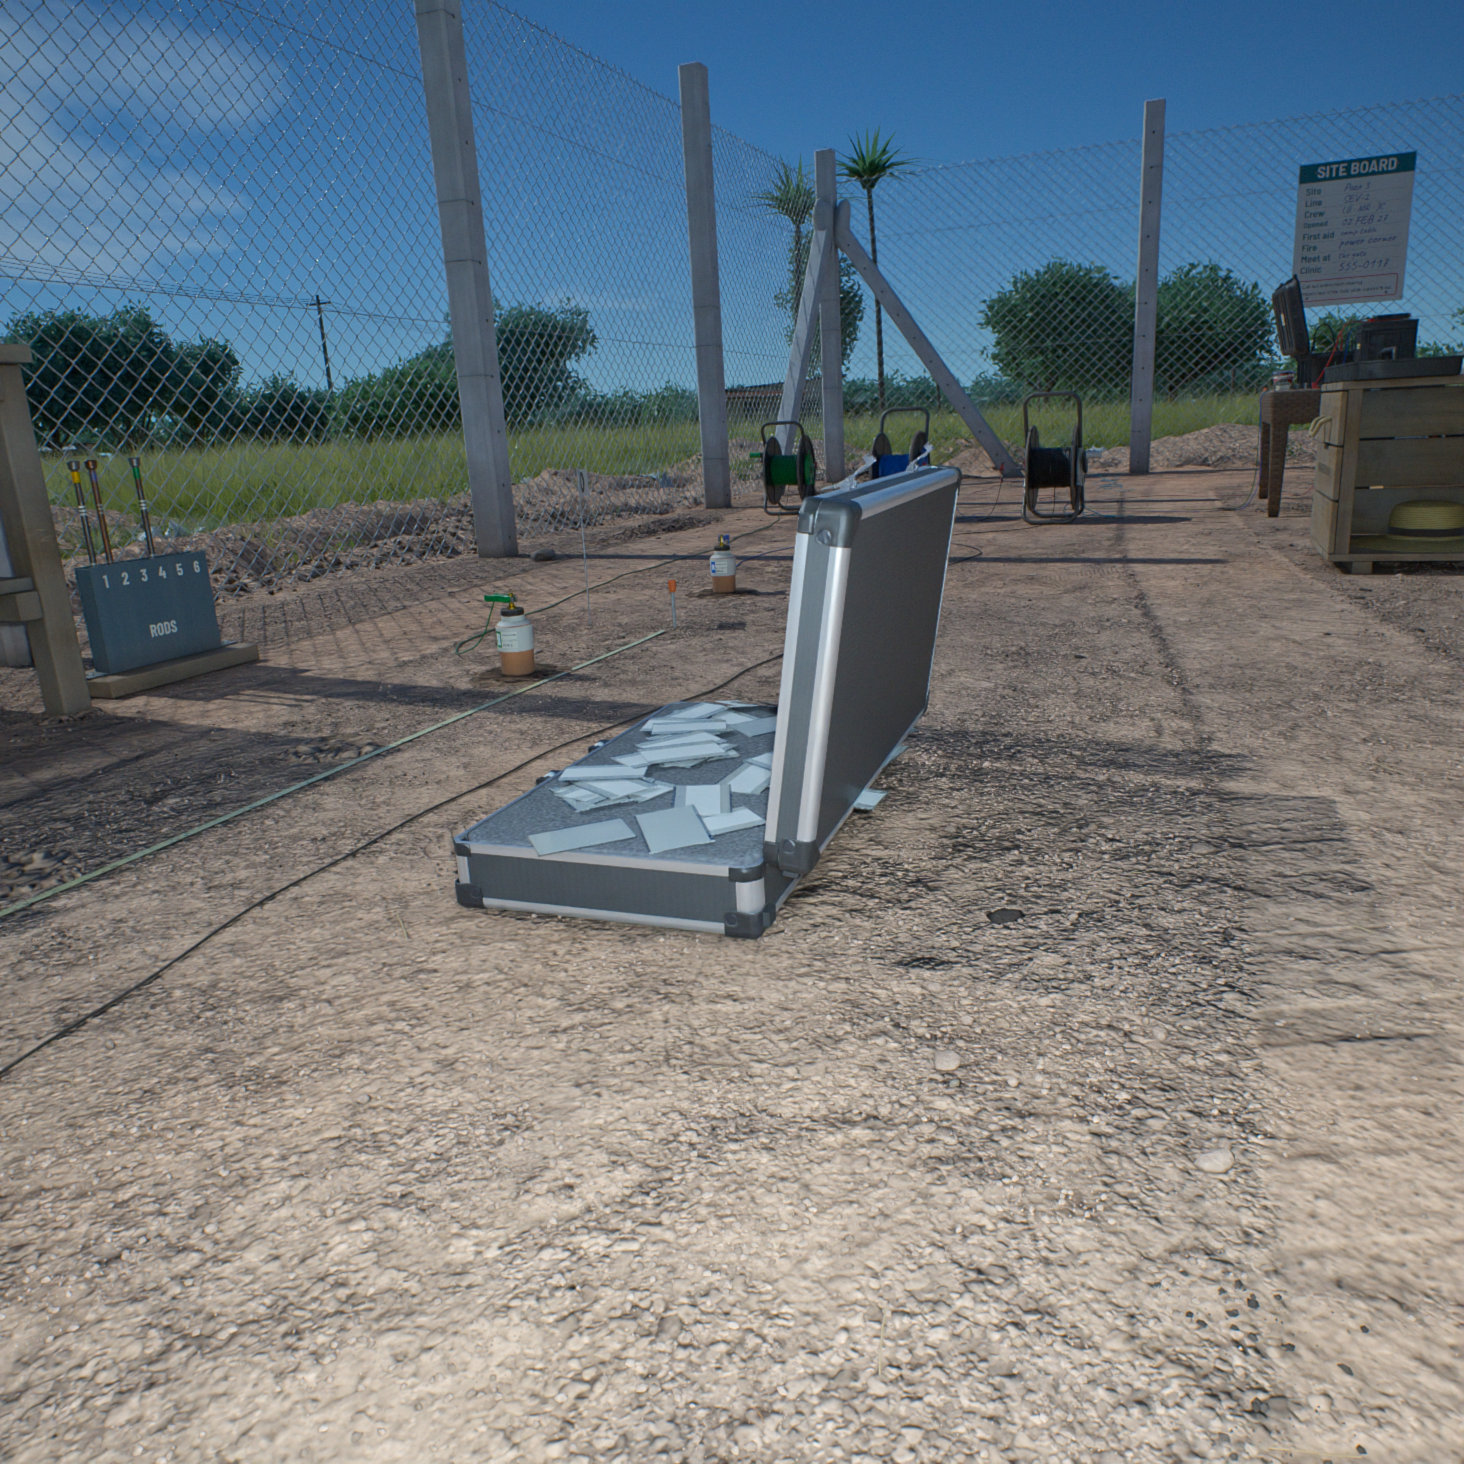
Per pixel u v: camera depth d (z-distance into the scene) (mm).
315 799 1414
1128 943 921
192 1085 787
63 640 1907
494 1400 516
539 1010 864
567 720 1739
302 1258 613
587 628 2553
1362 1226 594
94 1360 551
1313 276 6671
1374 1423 480
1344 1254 575
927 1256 590
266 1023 867
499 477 4124
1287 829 1144
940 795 1303
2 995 936
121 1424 514
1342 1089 712
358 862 1192
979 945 931
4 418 1793
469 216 3883
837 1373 520
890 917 992
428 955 967
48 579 1876
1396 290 6533
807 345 7206
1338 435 2665
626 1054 796
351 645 2497
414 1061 802
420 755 1588
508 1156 690
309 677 2171
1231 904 981
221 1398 525
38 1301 592
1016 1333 537
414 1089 767
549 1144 700
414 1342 551
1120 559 3216
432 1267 601
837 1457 478
